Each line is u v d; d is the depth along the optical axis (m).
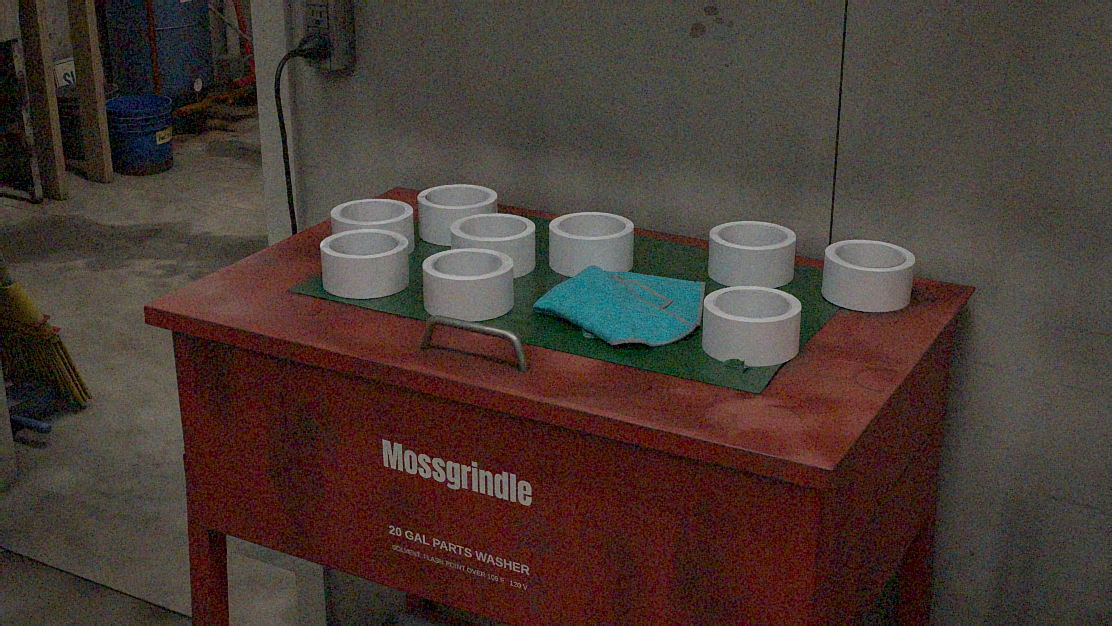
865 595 1.577
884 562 1.627
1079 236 1.657
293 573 2.789
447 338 1.587
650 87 1.857
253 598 2.710
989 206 1.697
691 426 1.393
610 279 1.670
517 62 1.938
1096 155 1.618
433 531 1.594
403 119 2.058
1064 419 1.738
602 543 1.486
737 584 1.423
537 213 1.972
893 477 1.589
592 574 1.506
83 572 2.789
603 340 1.578
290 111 2.131
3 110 5.332
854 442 1.365
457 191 1.914
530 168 1.984
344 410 1.598
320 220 2.193
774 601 1.409
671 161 1.877
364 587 2.410
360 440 1.601
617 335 1.555
